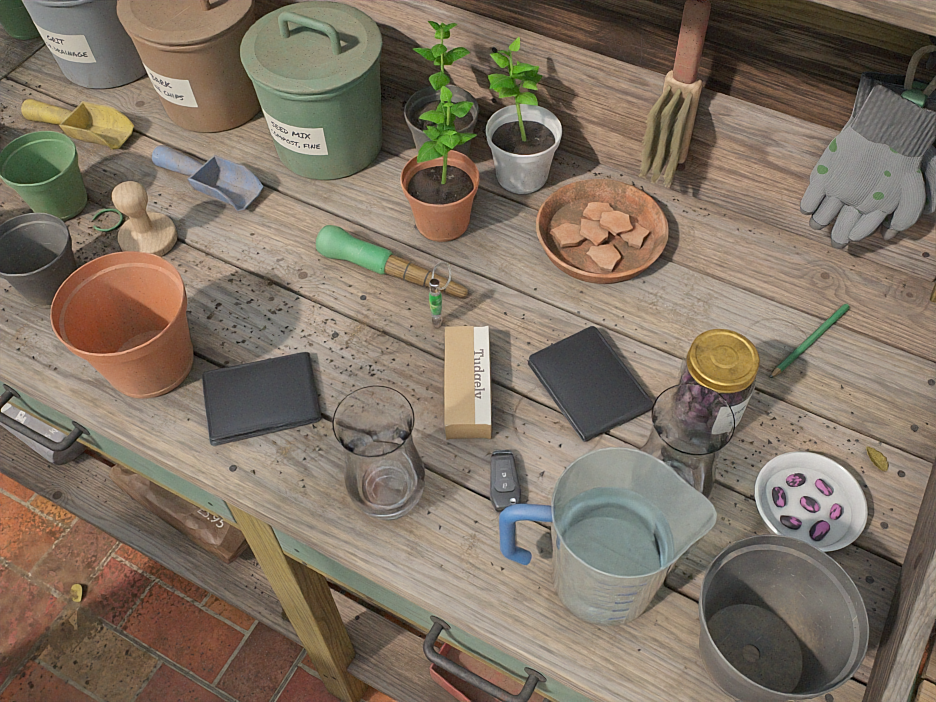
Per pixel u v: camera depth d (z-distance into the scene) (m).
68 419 1.103
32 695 1.704
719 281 1.076
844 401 0.983
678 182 1.143
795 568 0.796
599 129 1.142
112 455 1.131
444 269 1.093
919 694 1.395
